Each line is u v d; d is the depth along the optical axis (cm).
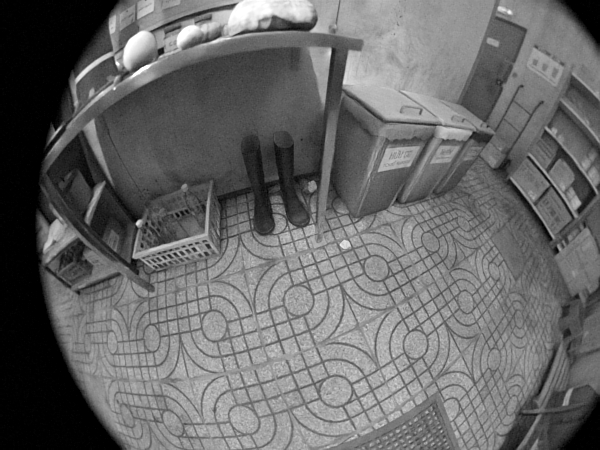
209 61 42.3
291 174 85.3
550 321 76.1
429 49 71.1
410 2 46.3
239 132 73.2
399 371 61.5
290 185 89.0
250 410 43.6
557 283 99.7
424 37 64.3
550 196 121.6
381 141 62.5
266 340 61.8
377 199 95.2
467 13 50.1
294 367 57.9
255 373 53.2
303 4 21.3
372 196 90.4
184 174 71.5
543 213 134.3
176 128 53.6
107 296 42.4
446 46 70.5
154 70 13.5
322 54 61.1
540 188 132.8
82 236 17.5
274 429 41.0
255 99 65.1
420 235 103.8
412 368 62.5
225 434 33.6
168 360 43.5
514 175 162.5
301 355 61.2
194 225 82.6
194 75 42.9
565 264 103.7
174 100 44.7
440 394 55.0
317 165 112.3
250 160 70.4
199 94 49.9
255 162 72.8
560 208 110.7
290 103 74.4
